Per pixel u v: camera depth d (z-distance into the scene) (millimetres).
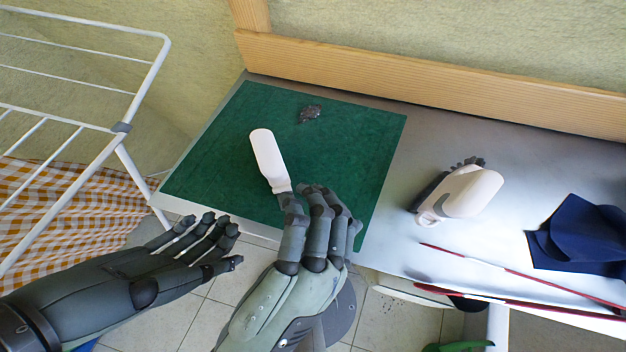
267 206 275
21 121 551
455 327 904
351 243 155
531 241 256
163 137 1027
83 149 716
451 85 282
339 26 294
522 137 315
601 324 224
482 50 275
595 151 305
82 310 100
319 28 305
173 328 914
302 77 347
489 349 782
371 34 293
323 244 125
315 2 270
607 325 224
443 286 240
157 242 193
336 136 315
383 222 269
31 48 517
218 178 291
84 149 719
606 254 240
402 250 255
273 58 320
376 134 316
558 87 245
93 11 393
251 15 268
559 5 210
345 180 288
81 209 399
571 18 218
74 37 499
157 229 1080
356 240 257
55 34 507
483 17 238
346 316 886
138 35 429
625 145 308
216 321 922
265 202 277
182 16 350
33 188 334
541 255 250
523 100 276
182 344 891
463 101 306
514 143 312
